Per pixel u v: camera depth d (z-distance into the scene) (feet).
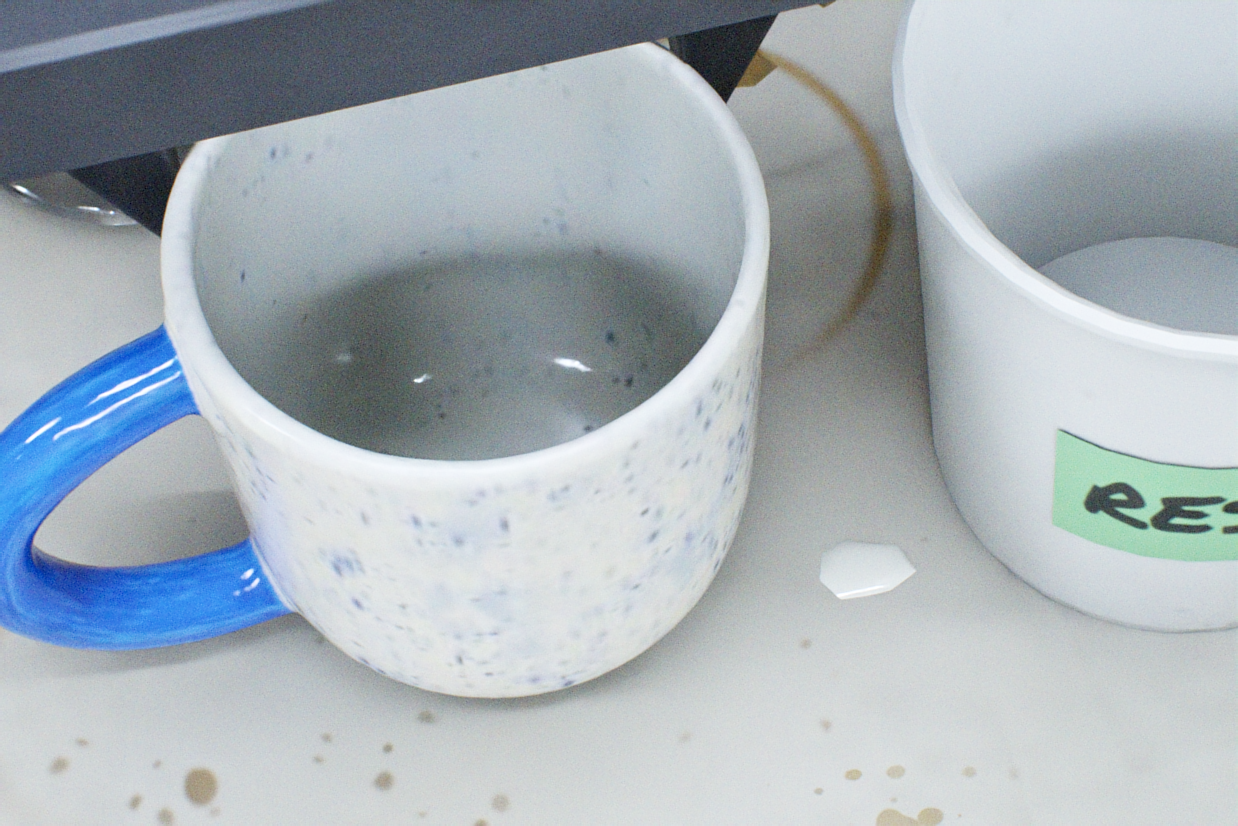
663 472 1.578
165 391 1.578
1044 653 1.777
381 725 1.771
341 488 1.542
